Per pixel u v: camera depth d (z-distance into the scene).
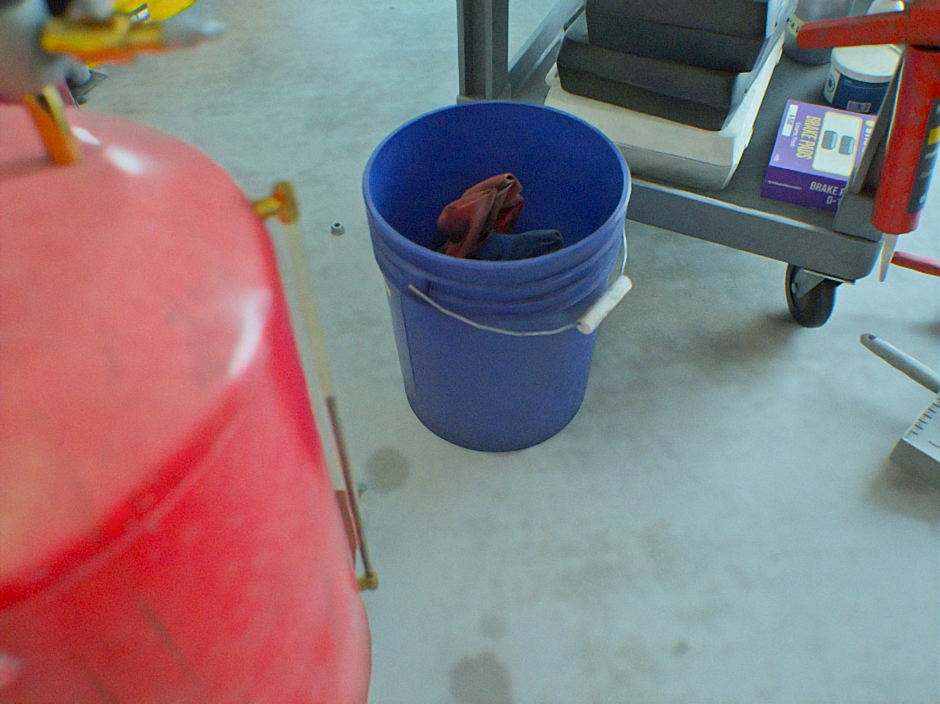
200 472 0.421
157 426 0.405
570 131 1.085
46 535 0.373
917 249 1.440
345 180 1.592
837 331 1.326
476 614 1.042
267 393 0.471
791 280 1.336
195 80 1.822
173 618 0.456
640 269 1.423
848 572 1.067
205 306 0.446
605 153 1.048
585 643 1.016
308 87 1.796
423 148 1.108
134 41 0.421
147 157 0.509
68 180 0.466
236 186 0.533
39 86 0.430
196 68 1.853
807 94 1.445
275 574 0.536
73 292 0.414
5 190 0.452
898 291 1.378
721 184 1.271
